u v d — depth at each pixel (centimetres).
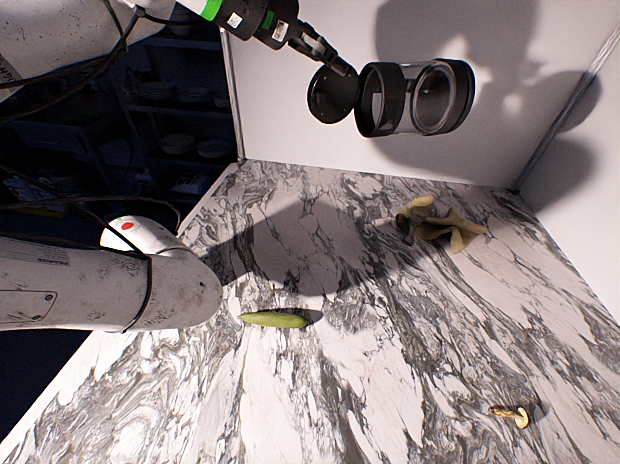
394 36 90.6
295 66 101.3
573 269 84.8
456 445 49.9
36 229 210.2
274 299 71.9
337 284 76.5
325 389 56.1
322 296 73.3
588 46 84.6
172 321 42.4
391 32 90.0
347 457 48.0
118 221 55.1
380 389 56.5
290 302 71.4
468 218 102.5
